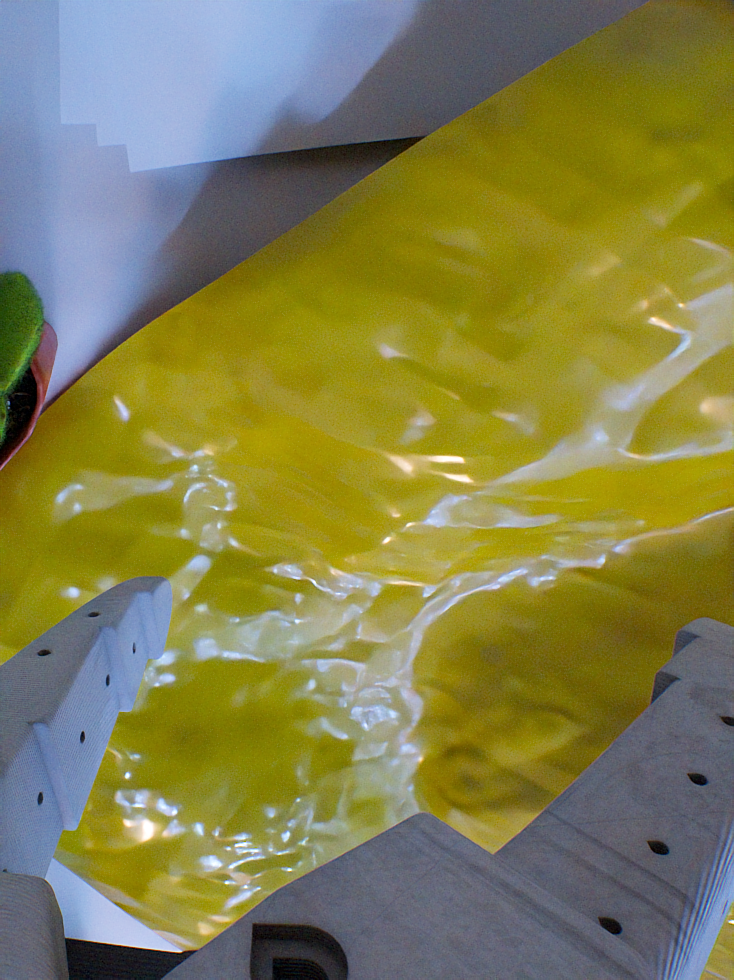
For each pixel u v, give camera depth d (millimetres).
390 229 149
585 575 192
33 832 86
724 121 120
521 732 200
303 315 161
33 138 174
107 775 205
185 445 194
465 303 150
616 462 158
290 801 212
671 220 128
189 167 178
